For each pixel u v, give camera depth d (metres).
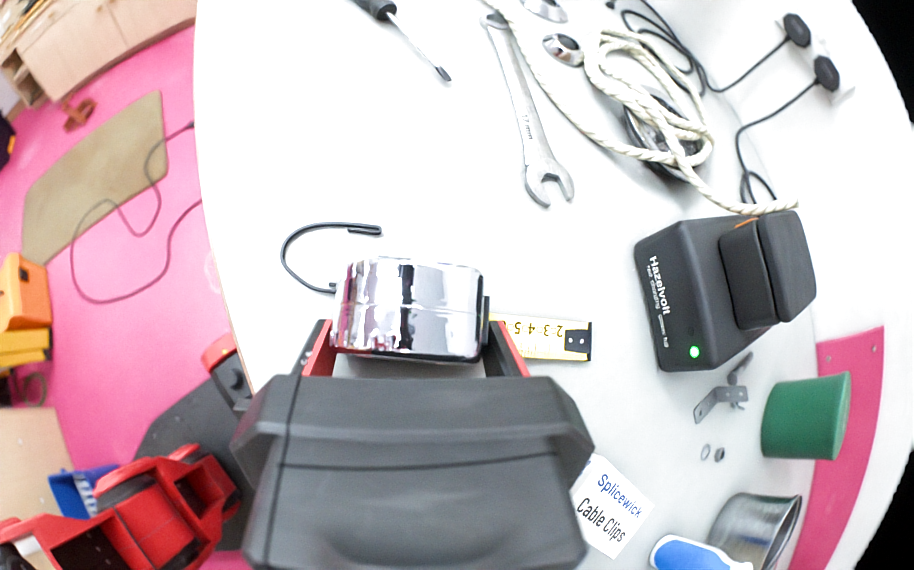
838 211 0.216
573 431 0.094
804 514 0.242
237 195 0.207
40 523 0.115
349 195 0.219
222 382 0.783
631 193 0.259
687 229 0.187
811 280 0.147
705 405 0.230
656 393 0.226
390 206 0.221
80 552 0.164
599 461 0.168
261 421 0.090
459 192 0.231
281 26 0.243
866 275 0.172
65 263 0.916
